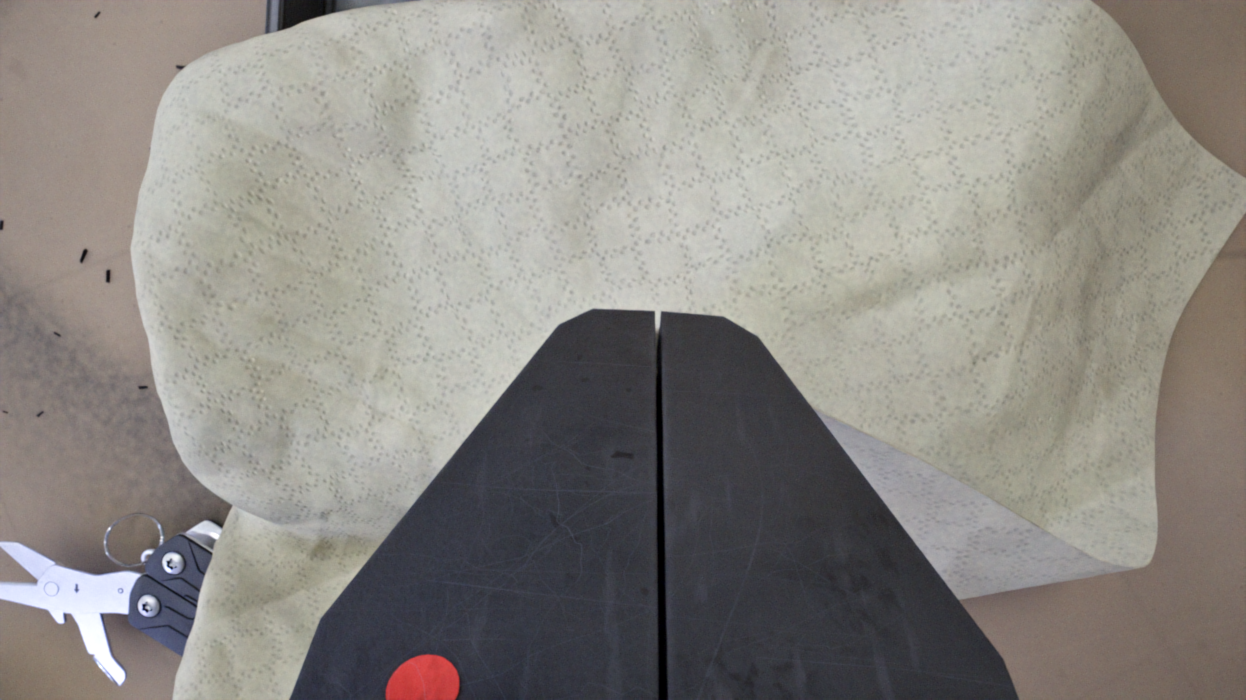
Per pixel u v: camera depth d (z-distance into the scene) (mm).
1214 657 239
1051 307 202
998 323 196
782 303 201
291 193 194
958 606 81
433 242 204
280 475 205
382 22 197
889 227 197
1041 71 192
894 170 198
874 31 203
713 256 200
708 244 200
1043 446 206
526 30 194
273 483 206
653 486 91
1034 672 243
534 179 200
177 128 190
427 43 196
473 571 81
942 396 198
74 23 242
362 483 211
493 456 94
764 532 87
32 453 256
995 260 194
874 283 198
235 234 188
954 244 195
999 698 73
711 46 202
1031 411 203
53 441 255
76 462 255
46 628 261
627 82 199
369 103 197
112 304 250
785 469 95
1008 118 193
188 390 189
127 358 251
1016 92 193
